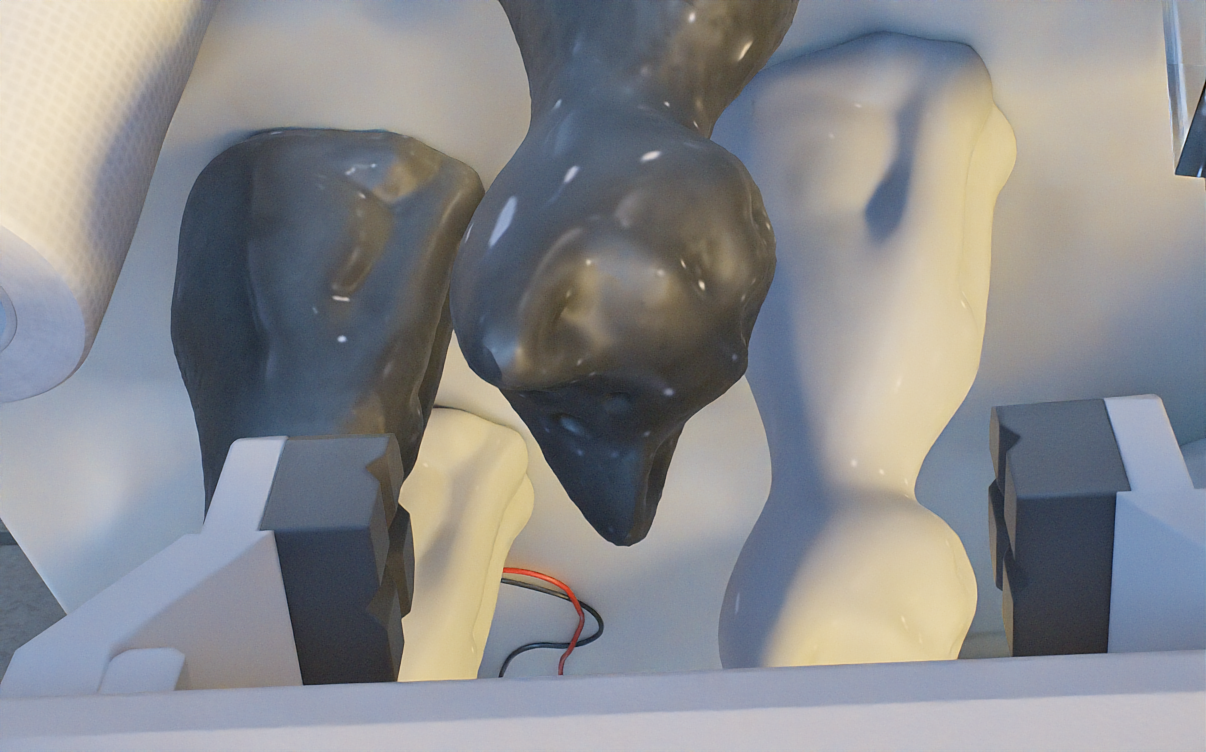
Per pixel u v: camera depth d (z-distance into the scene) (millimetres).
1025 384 372
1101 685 138
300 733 140
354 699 143
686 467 402
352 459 185
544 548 429
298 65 331
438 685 144
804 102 309
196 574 171
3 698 147
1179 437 378
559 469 225
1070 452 178
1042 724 135
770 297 294
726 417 389
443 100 334
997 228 342
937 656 263
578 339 206
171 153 350
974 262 303
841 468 276
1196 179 329
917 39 310
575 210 208
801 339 287
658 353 211
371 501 180
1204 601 166
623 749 136
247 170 334
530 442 402
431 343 328
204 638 172
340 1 320
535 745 137
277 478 183
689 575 431
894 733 135
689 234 212
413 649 367
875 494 271
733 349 217
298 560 179
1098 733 134
